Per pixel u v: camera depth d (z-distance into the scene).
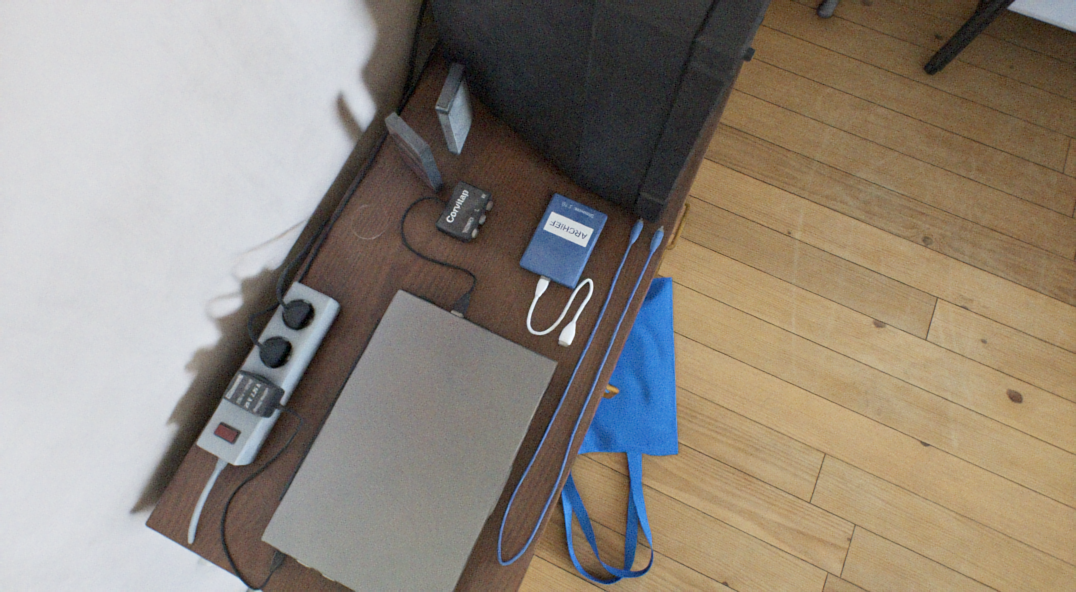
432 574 0.605
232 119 0.553
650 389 1.277
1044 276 1.364
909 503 1.222
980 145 1.466
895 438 1.261
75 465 0.548
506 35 0.594
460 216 0.729
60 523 0.562
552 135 0.694
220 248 0.614
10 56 0.356
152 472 0.665
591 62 0.510
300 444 0.670
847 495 1.228
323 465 0.638
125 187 0.472
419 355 0.672
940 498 1.224
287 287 0.774
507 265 0.731
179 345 0.617
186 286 0.589
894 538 1.202
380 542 0.614
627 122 0.565
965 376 1.298
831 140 1.474
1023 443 1.254
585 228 0.728
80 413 0.527
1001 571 1.182
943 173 1.444
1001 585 1.175
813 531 1.208
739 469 1.246
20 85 0.368
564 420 0.675
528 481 0.656
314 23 0.605
